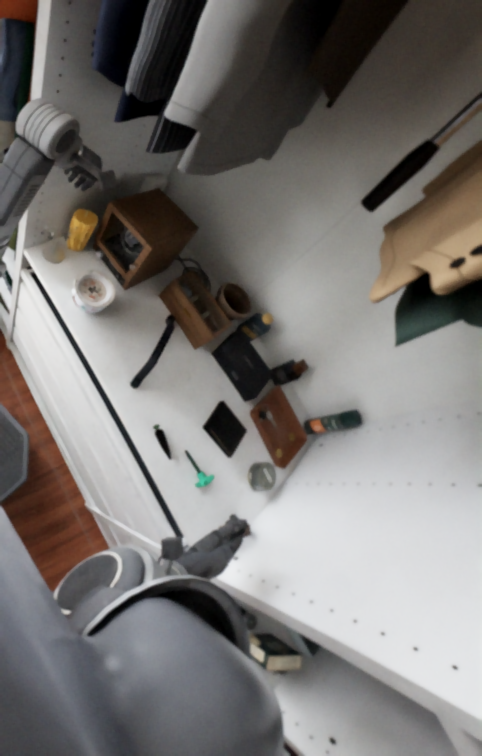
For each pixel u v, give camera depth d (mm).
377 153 255
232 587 253
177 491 442
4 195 396
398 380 270
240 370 550
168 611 75
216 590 89
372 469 234
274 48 194
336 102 292
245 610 272
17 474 1012
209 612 81
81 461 950
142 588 96
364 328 343
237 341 596
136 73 267
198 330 609
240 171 576
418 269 106
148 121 590
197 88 217
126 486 617
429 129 164
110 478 713
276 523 316
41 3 326
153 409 554
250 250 620
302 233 461
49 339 867
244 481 429
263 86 241
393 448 225
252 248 612
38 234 794
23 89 658
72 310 705
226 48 169
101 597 103
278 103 265
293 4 147
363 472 246
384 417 293
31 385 1357
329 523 224
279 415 505
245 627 69
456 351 171
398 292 268
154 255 615
